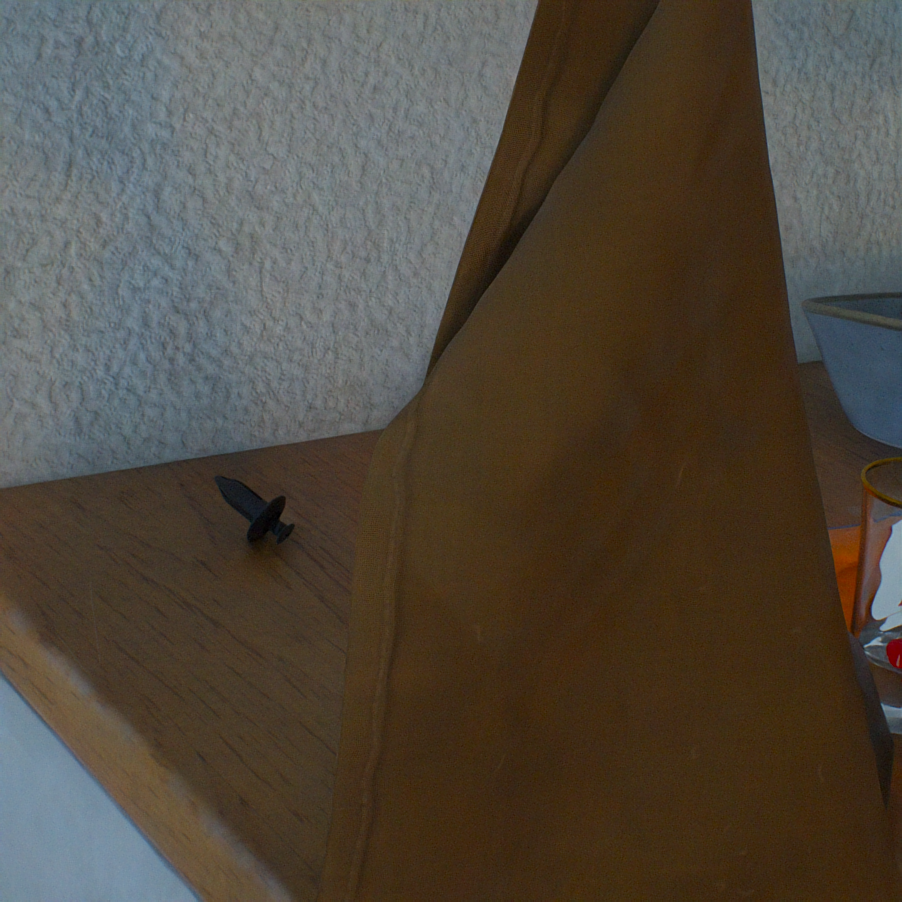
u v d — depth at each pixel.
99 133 0.707
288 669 0.614
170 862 0.555
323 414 0.803
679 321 0.368
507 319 0.348
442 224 0.807
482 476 0.345
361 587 0.343
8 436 0.725
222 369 0.768
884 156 0.943
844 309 0.816
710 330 0.379
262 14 0.729
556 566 0.358
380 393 0.816
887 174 0.948
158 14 0.706
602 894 0.397
